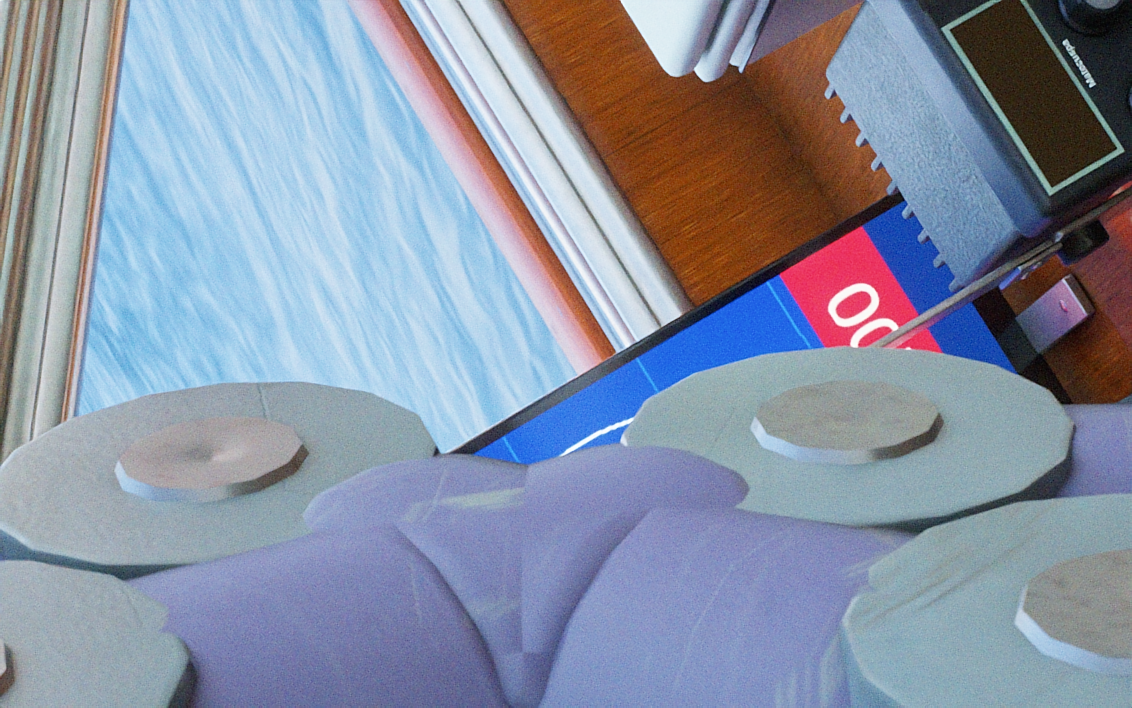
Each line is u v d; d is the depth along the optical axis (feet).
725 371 0.359
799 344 4.023
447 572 0.302
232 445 0.341
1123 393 3.952
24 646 0.284
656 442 0.336
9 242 4.474
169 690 0.273
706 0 3.259
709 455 0.331
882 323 4.047
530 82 4.740
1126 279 3.713
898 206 4.093
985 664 0.267
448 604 0.295
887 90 3.204
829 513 0.312
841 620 0.282
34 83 4.543
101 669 0.278
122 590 0.296
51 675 0.277
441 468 0.328
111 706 0.270
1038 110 2.935
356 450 0.340
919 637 0.274
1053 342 4.008
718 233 4.737
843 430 0.333
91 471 0.338
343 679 0.284
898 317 4.052
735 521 0.308
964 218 3.198
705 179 4.756
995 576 0.287
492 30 4.756
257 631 0.287
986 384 0.349
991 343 4.061
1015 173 2.929
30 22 4.501
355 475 0.330
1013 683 0.263
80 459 0.342
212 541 0.315
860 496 0.316
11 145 4.448
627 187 4.735
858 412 0.340
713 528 0.305
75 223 4.572
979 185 3.094
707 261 4.722
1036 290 4.052
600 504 0.312
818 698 0.276
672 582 0.293
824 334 4.031
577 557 0.301
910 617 0.278
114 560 0.311
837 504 0.314
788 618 0.284
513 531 0.306
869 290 4.056
